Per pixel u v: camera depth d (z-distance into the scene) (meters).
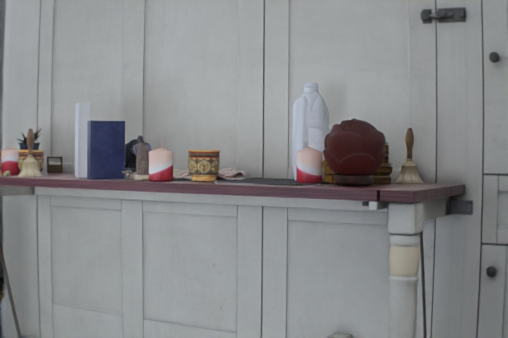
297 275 2.515
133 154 2.647
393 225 1.882
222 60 2.636
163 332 2.781
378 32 2.355
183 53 2.715
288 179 2.400
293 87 2.505
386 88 2.348
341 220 2.426
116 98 2.870
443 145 2.257
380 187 1.985
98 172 2.370
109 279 2.909
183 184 2.152
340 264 2.439
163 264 2.780
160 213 2.779
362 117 2.390
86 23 2.940
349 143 1.977
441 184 2.184
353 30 2.396
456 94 2.232
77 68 2.966
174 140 2.742
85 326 2.971
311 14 2.466
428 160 2.281
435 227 2.283
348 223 2.419
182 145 2.726
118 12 2.859
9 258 3.177
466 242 2.228
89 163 2.362
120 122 2.391
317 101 2.294
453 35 2.230
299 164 2.122
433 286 2.289
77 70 2.966
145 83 2.800
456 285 2.245
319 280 2.476
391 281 1.894
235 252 2.629
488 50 2.179
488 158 2.190
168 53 2.747
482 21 2.195
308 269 2.495
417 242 1.881
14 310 3.012
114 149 2.388
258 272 2.578
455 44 2.228
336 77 2.430
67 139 2.999
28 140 2.527
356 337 2.416
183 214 2.728
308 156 2.108
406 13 2.308
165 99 2.758
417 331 2.308
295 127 2.294
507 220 2.172
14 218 3.153
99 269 2.933
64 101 3.003
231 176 2.345
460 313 2.240
